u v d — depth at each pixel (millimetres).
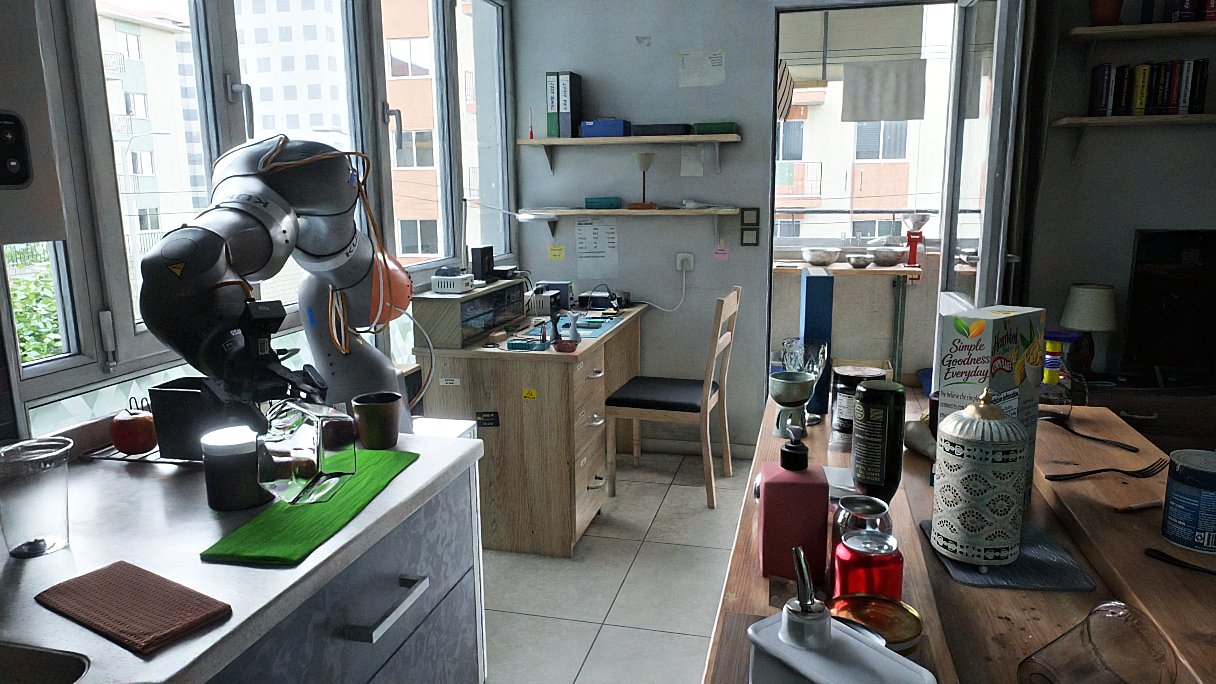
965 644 919
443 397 2923
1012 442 1035
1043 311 1244
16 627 796
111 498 1124
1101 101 3179
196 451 1231
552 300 3573
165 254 1048
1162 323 3236
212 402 943
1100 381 3340
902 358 5280
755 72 3611
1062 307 3485
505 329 3194
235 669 818
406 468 1230
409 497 1122
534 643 2382
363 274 1666
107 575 882
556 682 2195
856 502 966
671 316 3912
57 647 759
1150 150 3297
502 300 3316
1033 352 1237
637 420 3800
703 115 3701
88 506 1096
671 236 3840
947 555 1093
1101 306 3266
